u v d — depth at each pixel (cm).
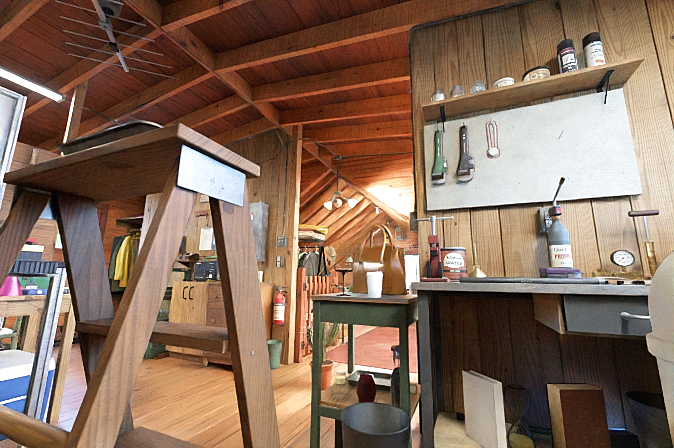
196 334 47.9
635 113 132.3
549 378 127.7
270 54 218.7
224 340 43.9
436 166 157.8
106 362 28.3
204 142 38.7
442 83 171.7
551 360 128.6
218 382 245.9
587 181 132.2
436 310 148.6
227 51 239.7
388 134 321.1
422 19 172.3
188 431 167.0
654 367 115.3
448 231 155.6
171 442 62.9
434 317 148.4
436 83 173.3
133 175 48.7
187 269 369.9
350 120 331.4
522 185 142.5
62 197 59.1
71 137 239.3
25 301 167.1
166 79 267.8
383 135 323.4
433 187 159.7
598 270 120.1
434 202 158.0
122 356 29.4
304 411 194.3
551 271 113.3
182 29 217.3
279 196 341.3
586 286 89.0
